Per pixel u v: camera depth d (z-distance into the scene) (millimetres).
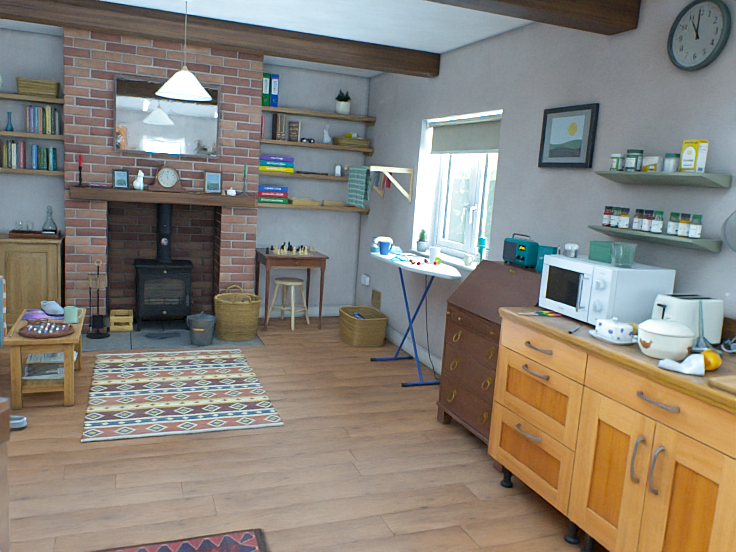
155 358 4746
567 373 2573
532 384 2805
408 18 3907
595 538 2415
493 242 4187
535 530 2731
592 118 3275
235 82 5417
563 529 2755
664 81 2871
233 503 2781
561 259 2884
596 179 3279
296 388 4317
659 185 2893
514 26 3922
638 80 3016
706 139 2661
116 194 5073
